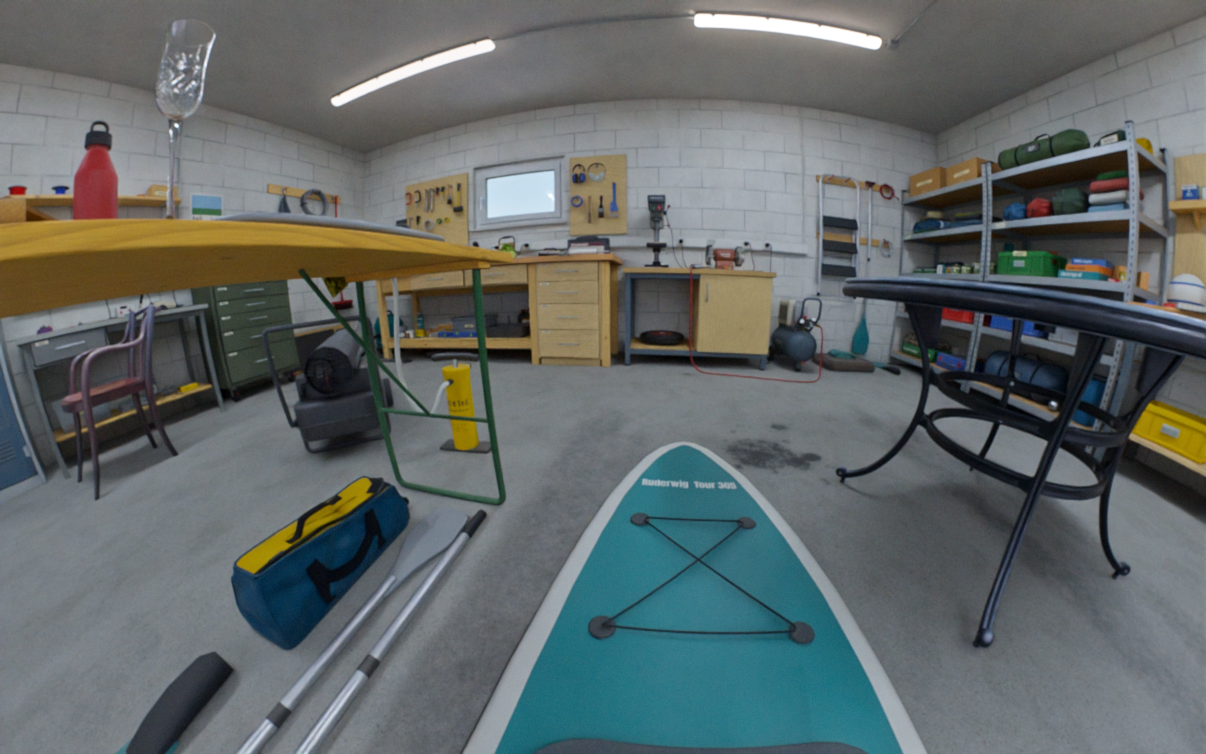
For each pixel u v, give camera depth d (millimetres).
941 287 424
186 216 1425
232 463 1050
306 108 1904
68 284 115
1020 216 1235
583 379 2393
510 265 2615
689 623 572
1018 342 691
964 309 383
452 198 3127
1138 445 622
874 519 829
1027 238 1398
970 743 210
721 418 1672
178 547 550
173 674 253
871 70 1593
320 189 2674
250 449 1192
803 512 915
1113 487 569
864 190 2498
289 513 831
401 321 3480
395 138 2943
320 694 361
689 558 751
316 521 594
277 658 394
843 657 436
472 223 3208
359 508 687
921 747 238
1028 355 1519
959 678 324
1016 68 891
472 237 3250
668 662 491
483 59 1881
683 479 1100
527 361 2967
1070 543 470
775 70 1917
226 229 207
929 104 1723
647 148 2759
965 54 1035
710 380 2345
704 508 945
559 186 3022
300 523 538
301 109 1891
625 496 1011
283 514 820
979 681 299
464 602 637
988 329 1593
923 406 794
